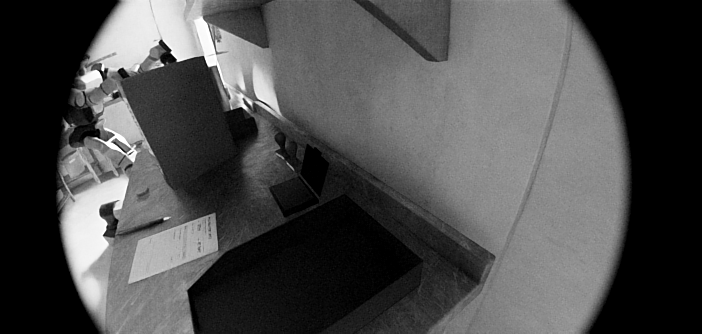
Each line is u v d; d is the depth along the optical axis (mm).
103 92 1003
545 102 249
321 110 731
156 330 327
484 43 279
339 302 343
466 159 372
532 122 269
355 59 503
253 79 1268
